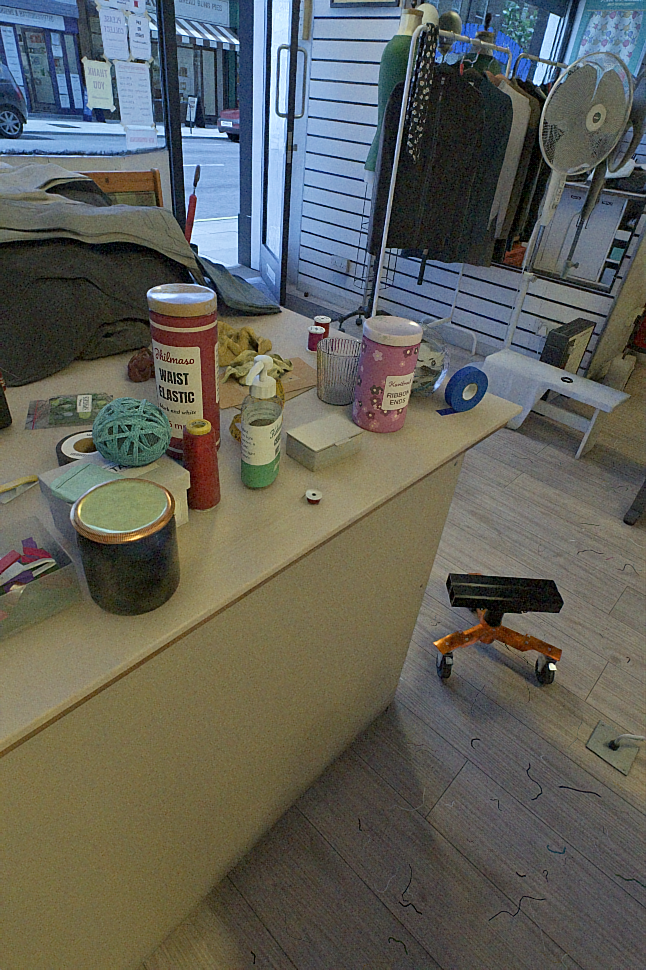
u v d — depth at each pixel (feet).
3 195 3.518
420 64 7.297
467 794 3.963
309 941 3.195
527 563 6.082
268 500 2.214
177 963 3.064
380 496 2.305
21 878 1.826
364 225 11.688
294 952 3.148
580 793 4.041
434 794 3.943
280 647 2.472
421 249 9.584
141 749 2.005
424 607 5.411
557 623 5.393
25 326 2.933
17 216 3.051
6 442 2.389
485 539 6.361
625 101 7.667
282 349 3.531
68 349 2.973
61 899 2.081
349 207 11.779
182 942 3.140
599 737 4.404
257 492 2.252
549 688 4.766
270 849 3.565
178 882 2.884
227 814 2.950
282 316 4.052
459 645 4.676
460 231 8.984
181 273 3.735
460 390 2.914
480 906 3.410
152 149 10.427
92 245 3.273
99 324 3.069
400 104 7.828
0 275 2.932
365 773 4.023
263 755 2.938
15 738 1.364
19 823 1.684
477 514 6.744
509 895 3.472
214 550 1.949
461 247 9.561
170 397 2.212
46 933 2.116
